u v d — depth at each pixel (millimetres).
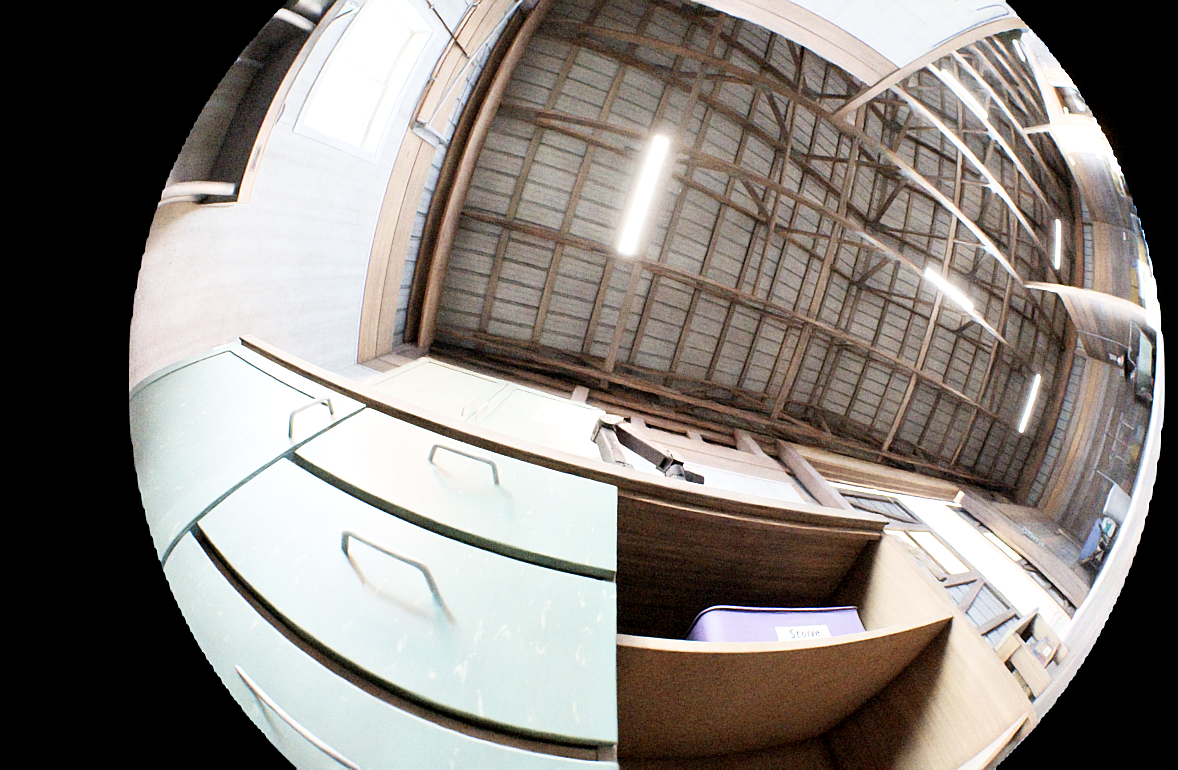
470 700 194
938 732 268
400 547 324
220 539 146
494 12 1599
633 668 354
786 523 722
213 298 614
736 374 5144
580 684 252
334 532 286
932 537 2711
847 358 5831
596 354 4209
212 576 99
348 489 375
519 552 413
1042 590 1557
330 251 1389
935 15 779
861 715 502
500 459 599
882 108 4560
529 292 3658
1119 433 1862
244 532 186
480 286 3427
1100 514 1944
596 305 3963
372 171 1469
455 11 1223
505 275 3494
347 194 1346
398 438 527
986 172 2976
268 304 1013
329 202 1227
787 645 379
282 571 191
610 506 576
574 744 220
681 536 732
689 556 750
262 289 943
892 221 5150
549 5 2212
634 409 3776
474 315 3519
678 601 792
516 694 219
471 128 2579
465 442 640
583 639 308
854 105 2424
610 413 3294
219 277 623
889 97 4547
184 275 376
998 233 4141
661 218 3926
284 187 854
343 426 479
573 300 3879
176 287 336
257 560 175
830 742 521
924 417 5545
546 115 2726
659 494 698
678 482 716
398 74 1262
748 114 3793
